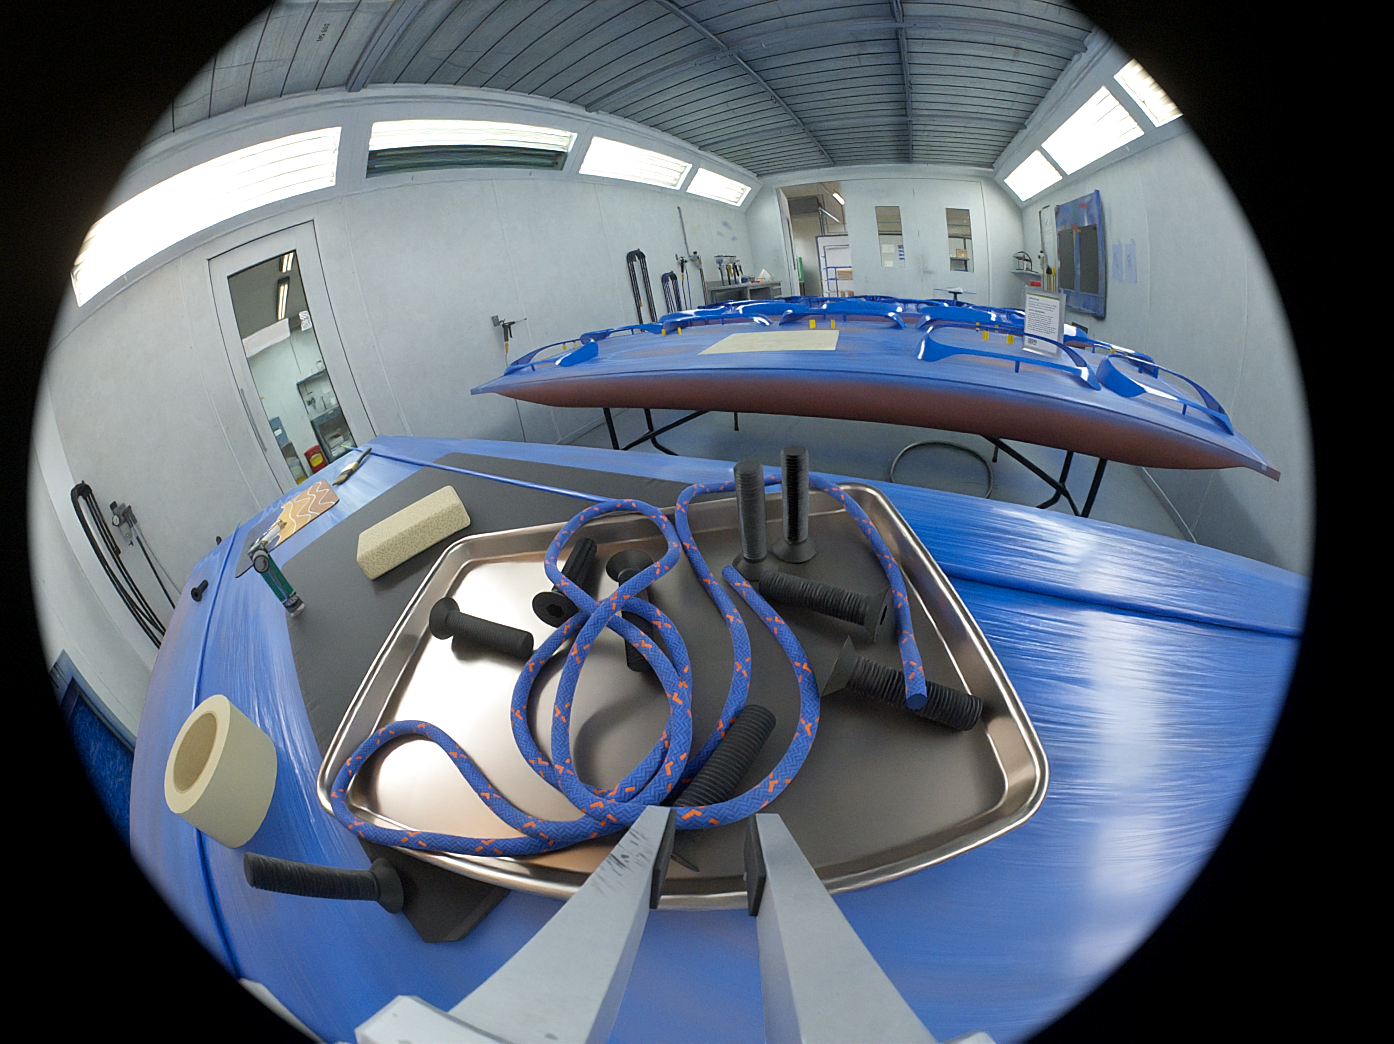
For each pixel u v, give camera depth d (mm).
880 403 614
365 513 457
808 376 667
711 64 1264
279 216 813
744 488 200
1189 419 263
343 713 171
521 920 84
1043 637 140
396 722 158
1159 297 692
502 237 1957
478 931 76
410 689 187
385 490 534
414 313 1655
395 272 1481
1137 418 313
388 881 81
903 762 115
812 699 145
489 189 1748
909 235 3624
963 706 113
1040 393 430
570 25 748
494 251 1946
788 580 197
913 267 3851
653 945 76
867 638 173
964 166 2440
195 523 823
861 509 235
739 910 85
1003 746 99
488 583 268
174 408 654
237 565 422
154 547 611
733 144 2707
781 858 60
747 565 228
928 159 2568
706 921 83
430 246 1594
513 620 231
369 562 292
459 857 93
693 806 107
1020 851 64
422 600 240
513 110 1352
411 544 317
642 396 905
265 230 783
